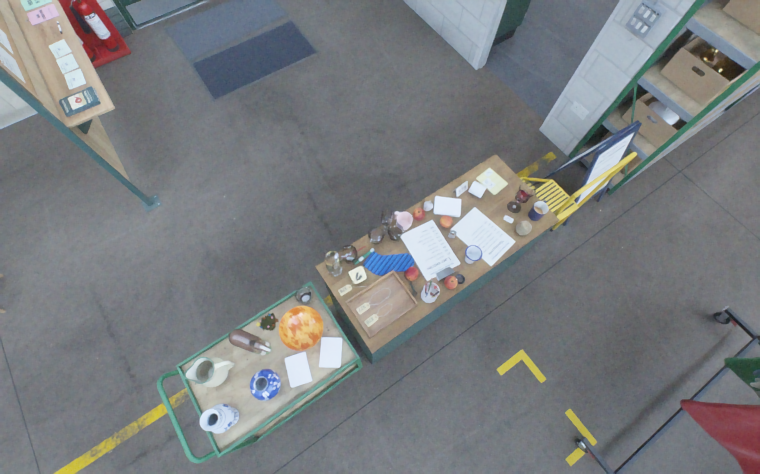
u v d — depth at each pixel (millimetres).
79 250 3001
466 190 2196
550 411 2561
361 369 2661
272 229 3080
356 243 2063
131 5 3795
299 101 3604
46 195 3194
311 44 3895
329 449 2467
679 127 2848
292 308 1955
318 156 3360
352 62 3803
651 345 2734
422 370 2660
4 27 2293
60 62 2497
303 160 3342
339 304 2059
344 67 3776
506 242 2068
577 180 3274
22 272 2928
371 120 3519
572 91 2972
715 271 2956
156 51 3851
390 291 1953
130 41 3904
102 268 2943
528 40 3933
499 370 2662
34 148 3380
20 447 2464
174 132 3455
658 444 2487
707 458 2456
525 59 3828
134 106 3571
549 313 2821
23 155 3350
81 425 2515
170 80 3699
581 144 3187
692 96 2417
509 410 2562
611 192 3189
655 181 3274
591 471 2425
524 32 3979
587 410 2564
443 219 2053
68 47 2551
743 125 3515
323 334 1990
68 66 2484
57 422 2522
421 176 3283
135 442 2478
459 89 3671
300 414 2547
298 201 3182
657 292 2888
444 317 2806
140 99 3605
